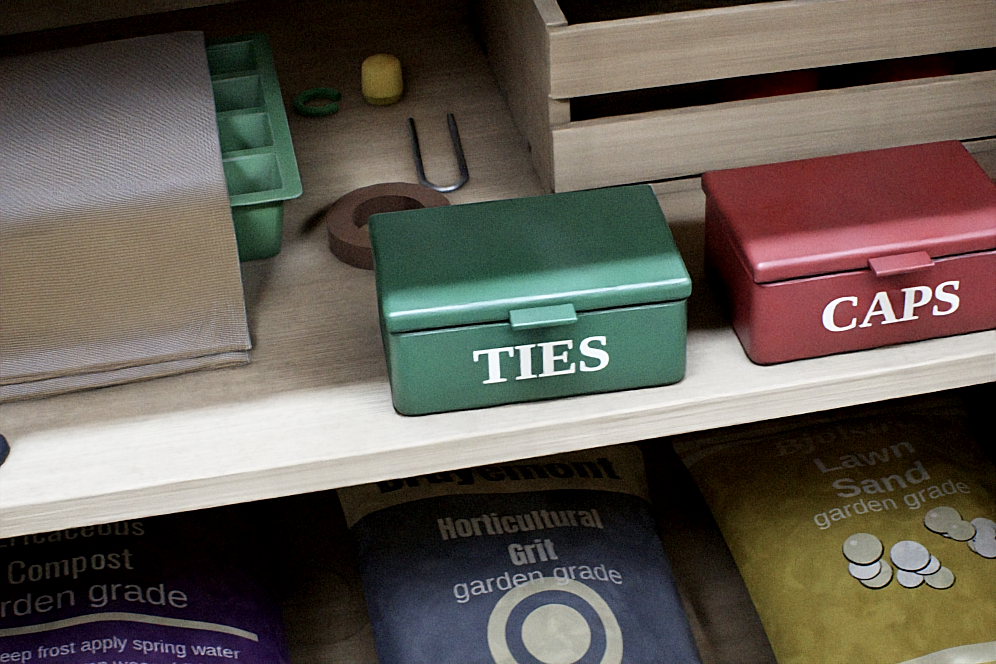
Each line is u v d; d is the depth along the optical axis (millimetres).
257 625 1249
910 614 1221
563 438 909
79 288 969
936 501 1291
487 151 1113
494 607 1236
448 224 935
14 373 941
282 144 1039
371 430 903
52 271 967
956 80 1055
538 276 894
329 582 1385
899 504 1296
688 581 1368
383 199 1051
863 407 1452
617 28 997
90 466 890
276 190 999
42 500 872
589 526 1301
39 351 956
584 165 1040
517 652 1210
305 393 929
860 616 1224
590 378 910
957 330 939
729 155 1054
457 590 1248
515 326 872
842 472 1329
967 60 1122
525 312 879
